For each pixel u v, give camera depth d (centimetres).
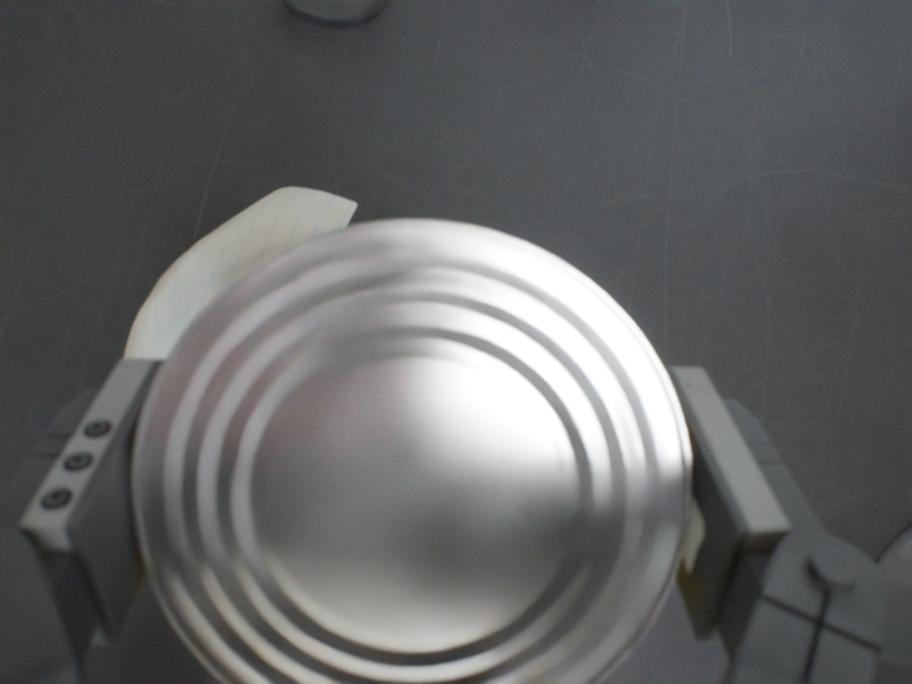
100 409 9.9
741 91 50.8
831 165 51.2
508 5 48.6
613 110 48.9
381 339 9.6
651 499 10.0
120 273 42.2
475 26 48.0
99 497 8.8
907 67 53.5
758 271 49.1
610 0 50.0
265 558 10.0
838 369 49.2
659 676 44.4
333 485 9.8
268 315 9.5
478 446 9.8
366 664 10.3
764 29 51.8
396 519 9.9
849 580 7.7
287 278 9.4
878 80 52.9
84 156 42.8
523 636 10.3
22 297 41.1
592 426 9.8
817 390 48.7
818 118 51.6
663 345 47.3
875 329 50.1
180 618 10.1
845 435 48.6
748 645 7.2
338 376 9.6
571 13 49.4
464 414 9.7
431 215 45.8
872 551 47.8
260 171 44.4
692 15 50.9
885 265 50.9
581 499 10.0
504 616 10.2
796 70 51.8
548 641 10.3
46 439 10.0
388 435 9.7
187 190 43.5
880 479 48.6
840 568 7.9
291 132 45.0
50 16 43.5
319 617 10.2
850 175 51.4
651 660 44.4
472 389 9.7
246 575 10.0
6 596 7.2
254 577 10.0
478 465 9.8
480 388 9.7
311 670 10.2
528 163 47.4
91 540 8.6
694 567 10.0
